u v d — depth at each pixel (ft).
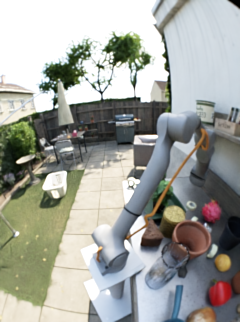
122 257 0.894
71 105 36.977
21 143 9.038
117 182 7.955
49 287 2.963
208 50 0.978
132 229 1.693
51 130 16.842
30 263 3.675
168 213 1.410
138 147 6.875
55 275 3.363
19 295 2.515
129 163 10.208
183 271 0.995
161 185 1.697
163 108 14.491
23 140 8.884
